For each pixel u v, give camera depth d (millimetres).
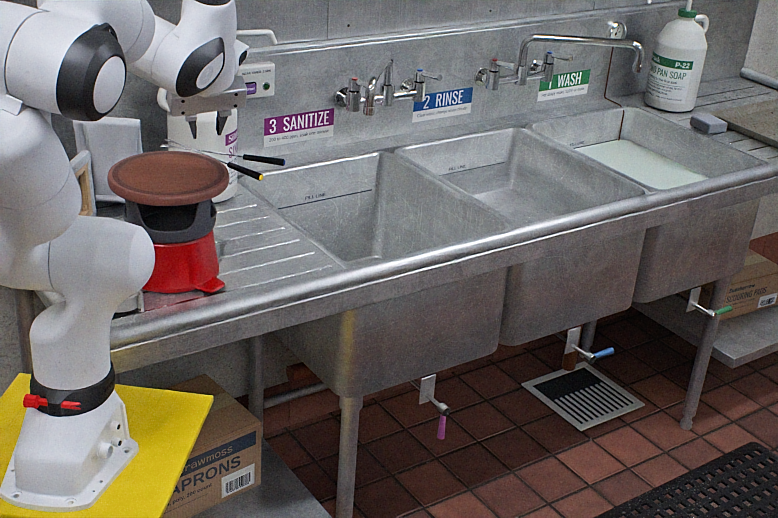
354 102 2547
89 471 1494
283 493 2364
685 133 2955
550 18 2894
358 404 2243
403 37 2630
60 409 1472
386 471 2869
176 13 2288
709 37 3322
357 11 2556
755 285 3232
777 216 4085
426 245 2570
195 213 1991
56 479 1460
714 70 3409
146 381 2673
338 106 2606
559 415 3165
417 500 2771
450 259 2104
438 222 2505
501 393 3248
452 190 2446
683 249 2664
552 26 2909
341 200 2624
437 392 3225
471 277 2248
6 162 1179
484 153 2842
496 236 2164
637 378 3378
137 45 1329
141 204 1982
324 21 2514
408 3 2633
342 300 1979
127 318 1832
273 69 2424
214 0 1559
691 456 3025
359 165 2609
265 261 2061
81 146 2121
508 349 3459
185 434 1634
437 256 2079
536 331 2459
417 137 2746
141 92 2286
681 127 2971
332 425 3036
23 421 1510
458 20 2749
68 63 1144
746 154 2809
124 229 1410
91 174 2131
